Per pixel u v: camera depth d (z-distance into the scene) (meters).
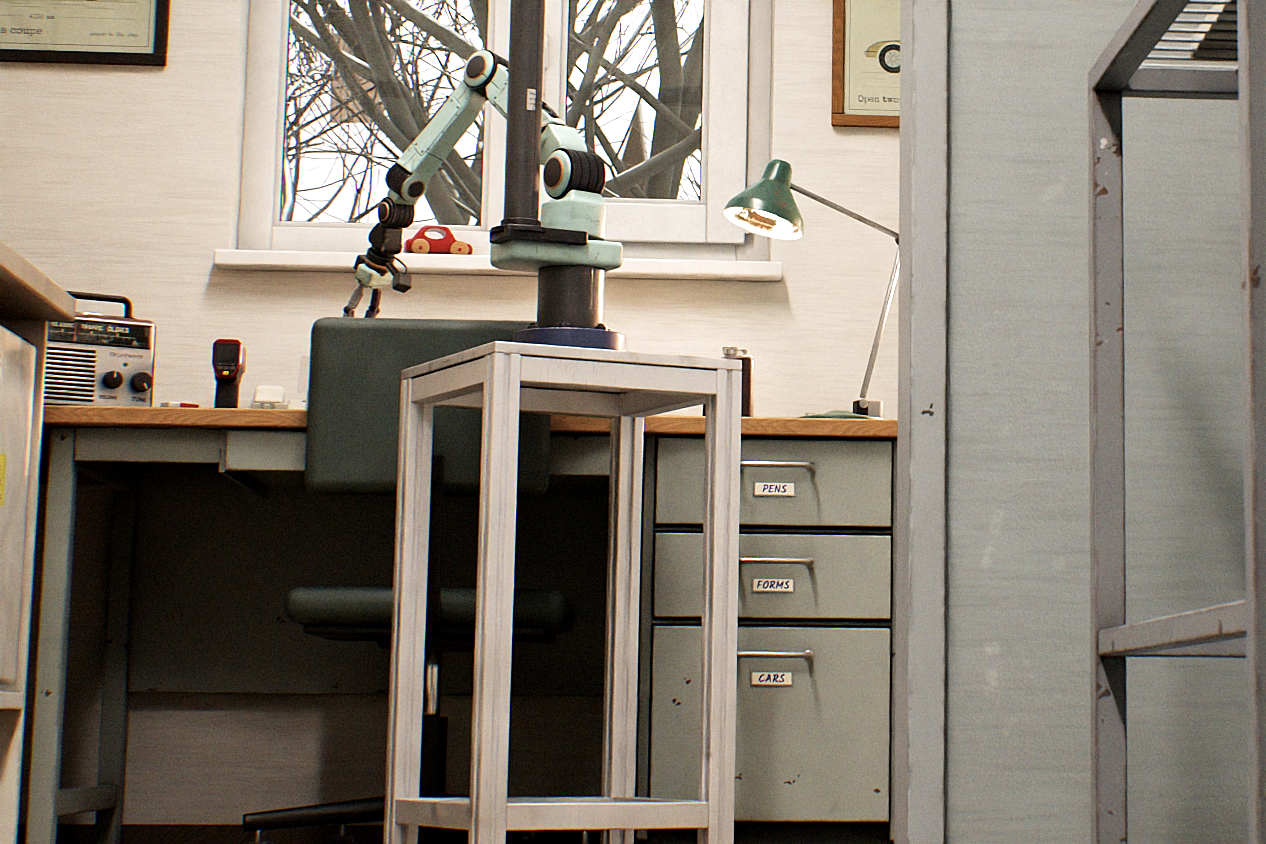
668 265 5.267
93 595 5.113
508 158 4.226
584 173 4.289
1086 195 2.494
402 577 4.256
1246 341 1.704
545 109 4.407
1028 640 2.420
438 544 4.413
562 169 4.281
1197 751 2.417
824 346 5.324
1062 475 2.448
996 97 2.501
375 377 4.462
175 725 5.087
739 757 4.507
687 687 4.519
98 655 5.096
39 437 4.385
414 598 4.267
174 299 5.220
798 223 4.744
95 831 4.971
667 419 4.572
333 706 5.120
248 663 5.061
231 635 5.066
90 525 5.134
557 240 4.212
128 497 5.076
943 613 2.408
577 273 4.250
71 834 5.028
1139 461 2.457
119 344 4.667
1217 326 2.485
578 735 5.154
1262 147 1.715
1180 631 1.900
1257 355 1.692
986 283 2.471
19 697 4.285
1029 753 2.403
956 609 2.418
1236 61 2.304
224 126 5.286
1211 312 2.486
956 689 2.407
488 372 4.027
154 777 5.068
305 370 4.643
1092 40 2.519
